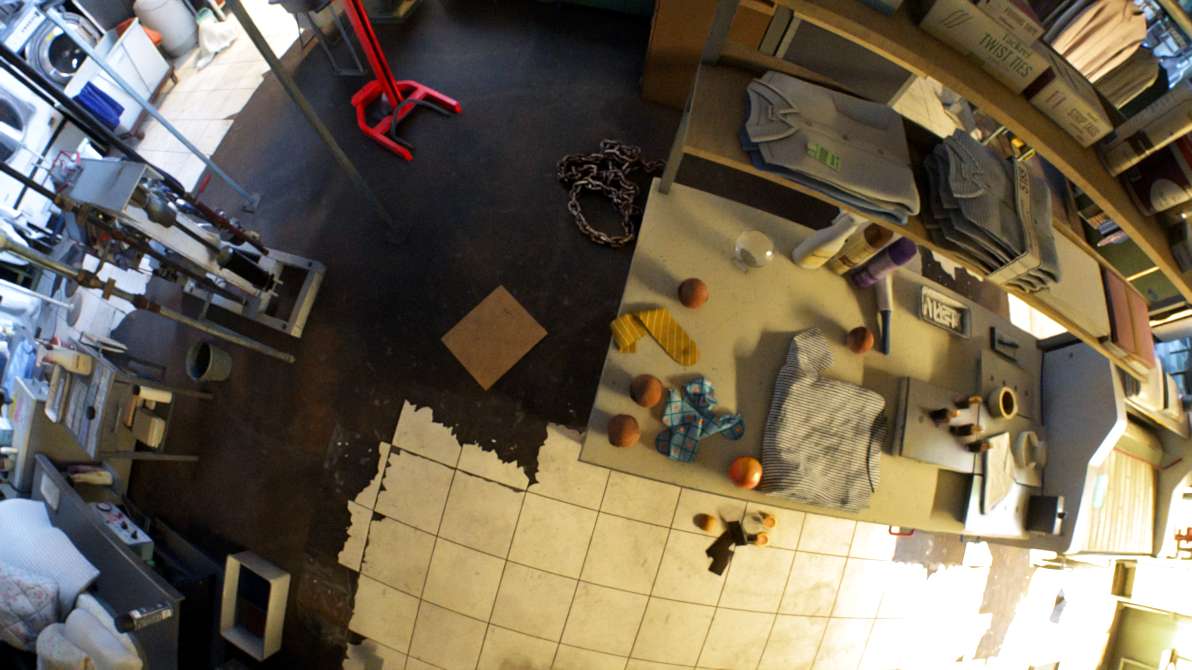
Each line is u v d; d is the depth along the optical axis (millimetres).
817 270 1070
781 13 1443
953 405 937
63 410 1030
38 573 585
